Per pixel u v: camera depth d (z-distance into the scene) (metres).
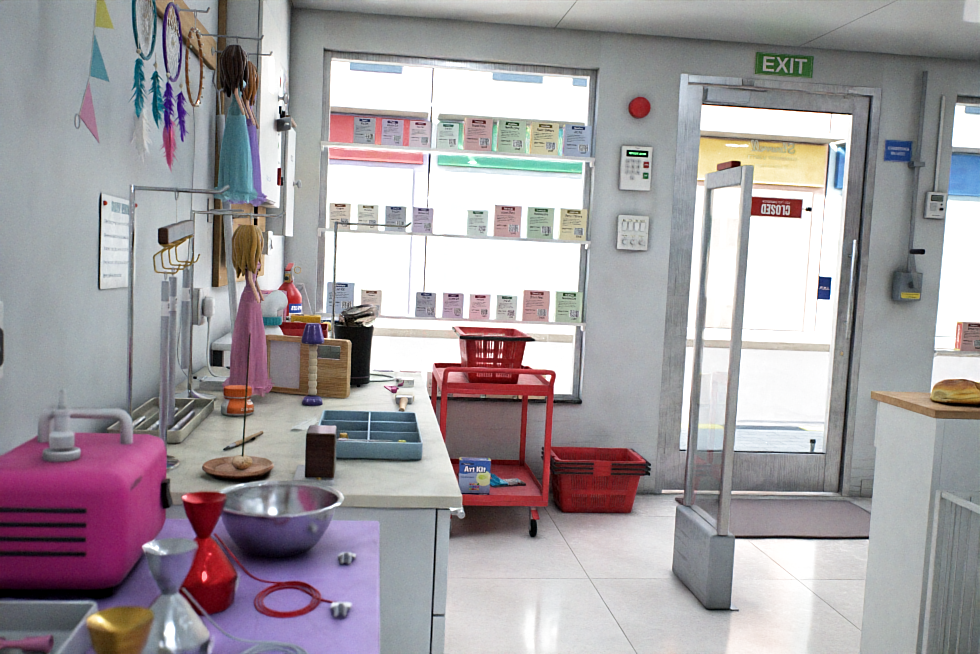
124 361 1.616
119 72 1.520
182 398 1.759
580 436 4.546
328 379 1.972
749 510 4.369
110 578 0.822
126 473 0.841
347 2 4.078
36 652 0.716
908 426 1.977
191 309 1.857
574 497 4.197
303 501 1.042
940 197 4.625
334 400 1.942
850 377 4.695
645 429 4.582
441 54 4.304
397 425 1.601
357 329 2.113
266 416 1.731
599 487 4.196
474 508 4.204
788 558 3.702
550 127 4.378
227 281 2.585
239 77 2.051
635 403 4.564
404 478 1.318
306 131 4.262
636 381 4.555
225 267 2.542
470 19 4.277
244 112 2.056
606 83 4.407
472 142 4.341
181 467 1.320
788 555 3.740
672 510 4.327
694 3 3.833
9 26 1.070
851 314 4.617
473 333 4.198
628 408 4.562
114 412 0.923
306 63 4.235
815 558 3.718
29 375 1.172
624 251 4.489
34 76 1.152
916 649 1.920
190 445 1.462
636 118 4.439
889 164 4.610
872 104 4.581
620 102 4.423
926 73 4.543
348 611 0.832
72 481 0.811
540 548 3.680
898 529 2.000
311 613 0.823
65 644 0.673
